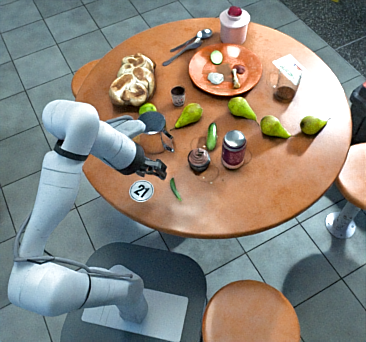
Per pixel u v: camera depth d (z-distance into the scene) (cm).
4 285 175.7
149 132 110.6
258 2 276.2
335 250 179.3
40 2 284.4
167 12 273.7
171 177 114.5
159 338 133.6
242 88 129.7
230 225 105.9
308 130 117.3
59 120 69.5
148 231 187.2
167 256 149.0
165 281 144.0
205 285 142.8
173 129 123.8
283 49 141.4
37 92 237.4
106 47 256.6
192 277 144.5
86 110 69.4
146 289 141.7
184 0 280.2
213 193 111.3
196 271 145.6
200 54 138.4
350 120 123.5
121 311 124.6
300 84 132.2
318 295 169.0
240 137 107.4
